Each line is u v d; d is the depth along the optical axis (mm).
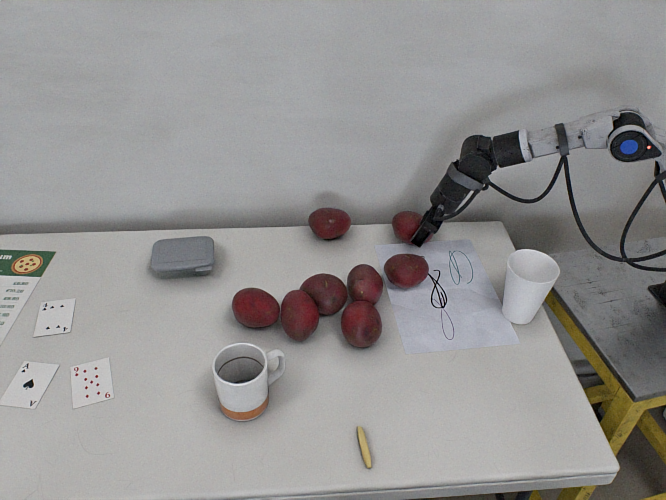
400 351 1014
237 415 883
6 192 1217
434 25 1065
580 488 1138
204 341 1019
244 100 1130
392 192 1296
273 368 978
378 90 1139
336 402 930
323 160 1230
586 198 1350
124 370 966
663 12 1080
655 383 965
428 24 1063
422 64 1111
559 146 975
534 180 1306
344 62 1097
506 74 1137
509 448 873
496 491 862
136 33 1031
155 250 1144
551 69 1138
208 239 1175
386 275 1127
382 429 894
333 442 874
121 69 1071
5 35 1013
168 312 1070
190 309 1078
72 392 927
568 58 1125
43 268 1151
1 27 1004
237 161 1215
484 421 909
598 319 1077
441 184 1113
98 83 1084
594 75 1153
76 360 978
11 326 1031
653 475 1637
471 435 889
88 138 1154
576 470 849
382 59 1099
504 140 1015
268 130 1175
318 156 1223
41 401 913
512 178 1298
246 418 890
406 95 1150
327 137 1196
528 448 874
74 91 1090
